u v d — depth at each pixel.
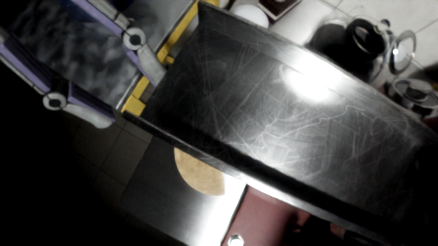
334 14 0.371
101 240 0.896
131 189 0.263
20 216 0.876
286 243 0.242
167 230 0.251
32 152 0.984
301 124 0.098
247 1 0.361
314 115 0.100
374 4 0.315
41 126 1.030
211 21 0.102
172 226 0.253
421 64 0.356
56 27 0.284
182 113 0.096
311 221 0.251
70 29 0.284
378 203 0.089
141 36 0.083
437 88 0.310
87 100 0.095
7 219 0.859
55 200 0.928
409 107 0.273
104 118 0.106
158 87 0.099
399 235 0.084
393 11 0.302
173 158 0.278
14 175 0.936
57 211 0.912
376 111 0.097
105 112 0.107
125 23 0.076
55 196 0.933
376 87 0.331
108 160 1.013
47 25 0.284
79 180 0.971
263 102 0.100
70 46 0.275
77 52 0.273
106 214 0.936
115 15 0.071
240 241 0.234
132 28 0.078
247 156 0.093
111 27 0.072
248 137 0.095
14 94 1.068
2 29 0.051
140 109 0.331
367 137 0.099
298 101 0.101
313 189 0.090
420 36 0.304
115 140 1.044
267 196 0.258
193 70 0.102
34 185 0.936
